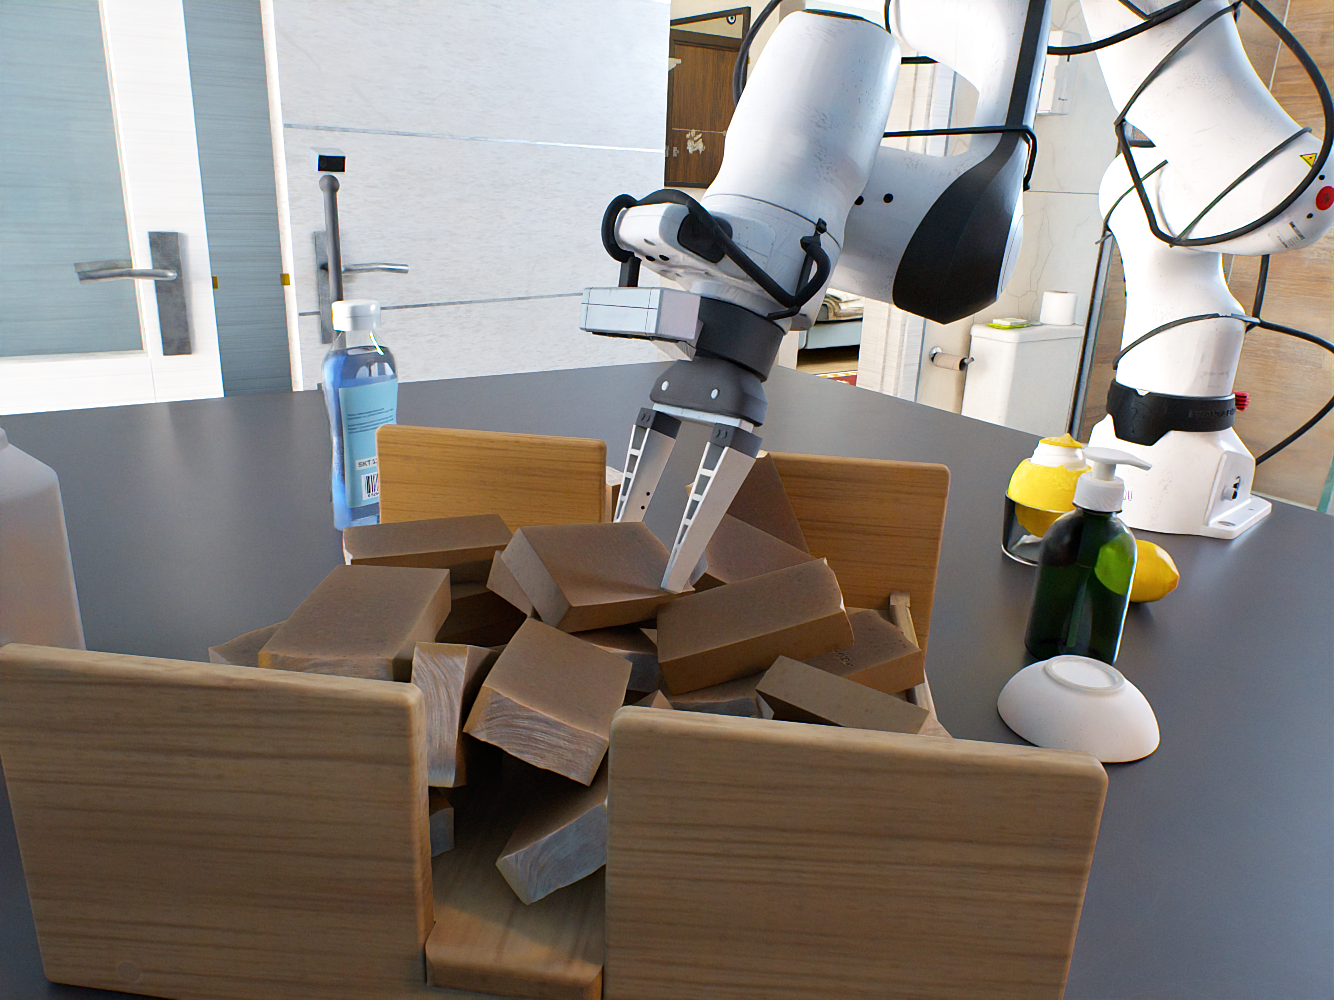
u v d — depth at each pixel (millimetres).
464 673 392
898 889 337
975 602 814
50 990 400
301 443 1189
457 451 684
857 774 325
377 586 471
